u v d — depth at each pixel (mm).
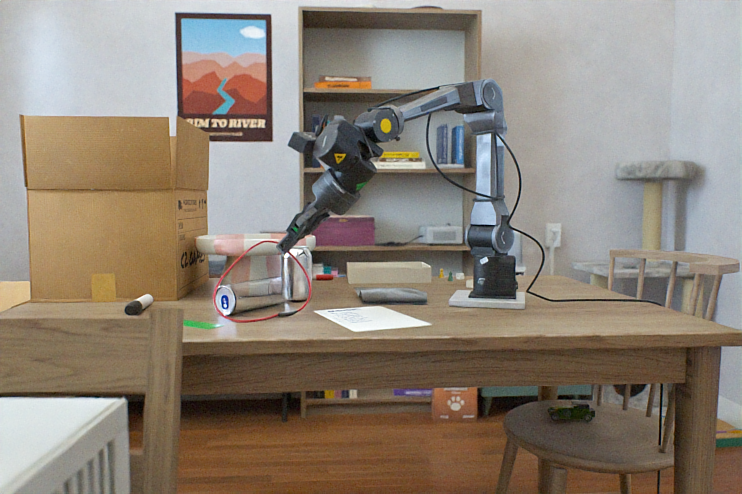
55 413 659
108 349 792
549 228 3083
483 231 1269
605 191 3124
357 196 1069
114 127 1277
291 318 1121
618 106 3097
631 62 3085
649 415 1484
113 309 1217
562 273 3139
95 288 1306
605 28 3064
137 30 2915
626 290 3168
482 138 1266
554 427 1421
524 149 3080
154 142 1286
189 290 1438
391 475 2201
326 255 3019
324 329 1023
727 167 2686
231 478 2177
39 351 792
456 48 2990
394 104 2989
